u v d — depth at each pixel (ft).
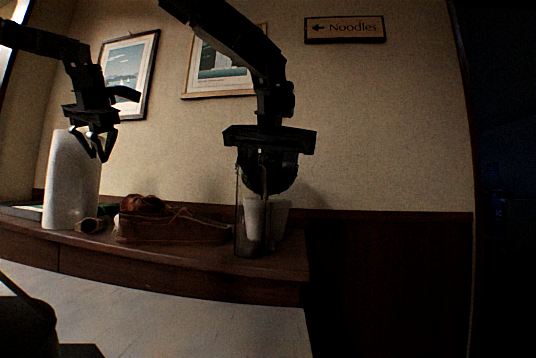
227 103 2.523
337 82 2.343
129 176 2.624
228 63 2.551
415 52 2.241
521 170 10.267
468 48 5.493
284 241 1.654
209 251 1.307
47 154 2.958
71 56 0.886
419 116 2.153
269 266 1.102
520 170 10.331
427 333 1.852
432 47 2.215
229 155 2.435
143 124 2.687
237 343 0.654
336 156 2.245
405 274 1.971
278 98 0.853
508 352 2.770
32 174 2.910
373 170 2.166
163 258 1.176
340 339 1.984
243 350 0.622
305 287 2.112
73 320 0.652
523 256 7.145
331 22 2.383
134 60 2.820
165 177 2.534
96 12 3.204
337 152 2.249
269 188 1.599
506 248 7.639
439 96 2.140
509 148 11.072
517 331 3.229
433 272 1.926
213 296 1.135
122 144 2.707
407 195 2.078
